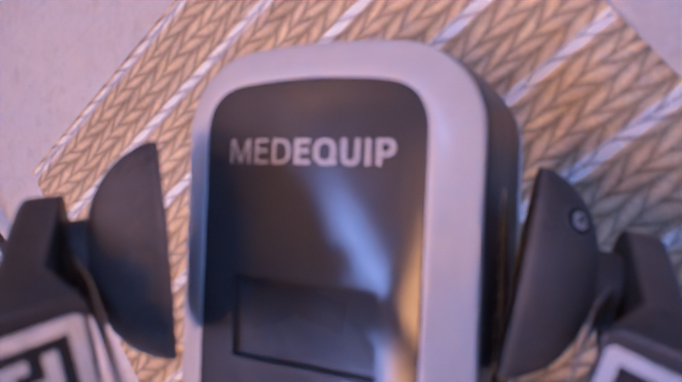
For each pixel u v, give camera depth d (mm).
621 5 136
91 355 74
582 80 138
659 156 130
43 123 227
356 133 101
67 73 221
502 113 112
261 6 179
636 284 86
